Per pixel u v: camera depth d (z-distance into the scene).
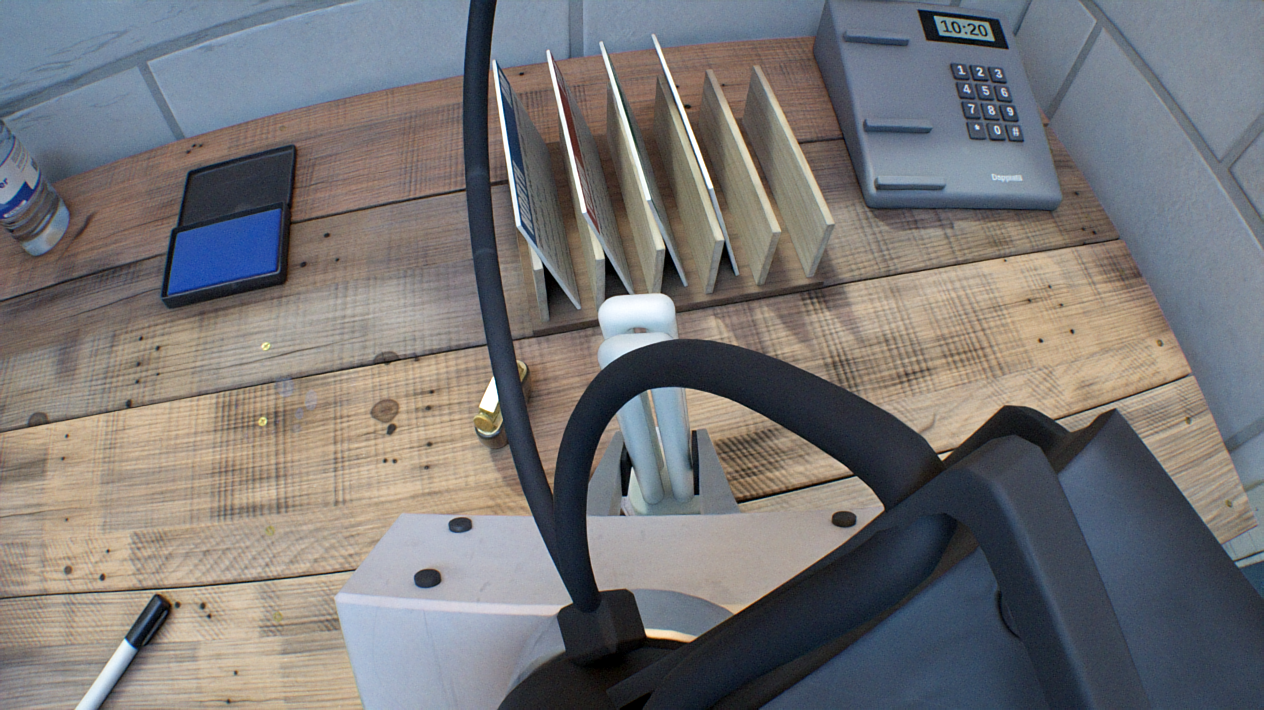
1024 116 0.577
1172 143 0.532
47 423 0.457
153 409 0.466
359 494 0.444
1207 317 0.527
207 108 0.594
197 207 0.555
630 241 0.532
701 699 0.052
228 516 0.431
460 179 0.572
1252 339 0.477
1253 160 0.444
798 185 0.502
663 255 0.459
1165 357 0.507
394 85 0.640
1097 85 0.614
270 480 0.446
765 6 0.649
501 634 0.142
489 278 0.123
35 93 0.499
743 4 0.643
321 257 0.534
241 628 0.395
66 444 0.447
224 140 0.598
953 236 0.557
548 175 0.539
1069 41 0.636
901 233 0.556
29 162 0.482
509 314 0.512
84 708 0.344
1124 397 0.493
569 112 0.483
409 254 0.536
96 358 0.485
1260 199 0.445
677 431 0.249
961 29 0.594
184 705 0.365
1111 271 0.547
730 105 0.620
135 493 0.434
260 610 0.403
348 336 0.500
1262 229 0.450
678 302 0.508
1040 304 0.527
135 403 0.468
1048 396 0.488
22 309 0.506
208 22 0.516
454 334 0.503
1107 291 0.537
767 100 0.528
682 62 0.647
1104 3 0.567
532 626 0.142
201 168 0.570
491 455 0.461
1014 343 0.509
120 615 0.389
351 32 0.575
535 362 0.494
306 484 0.446
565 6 0.608
